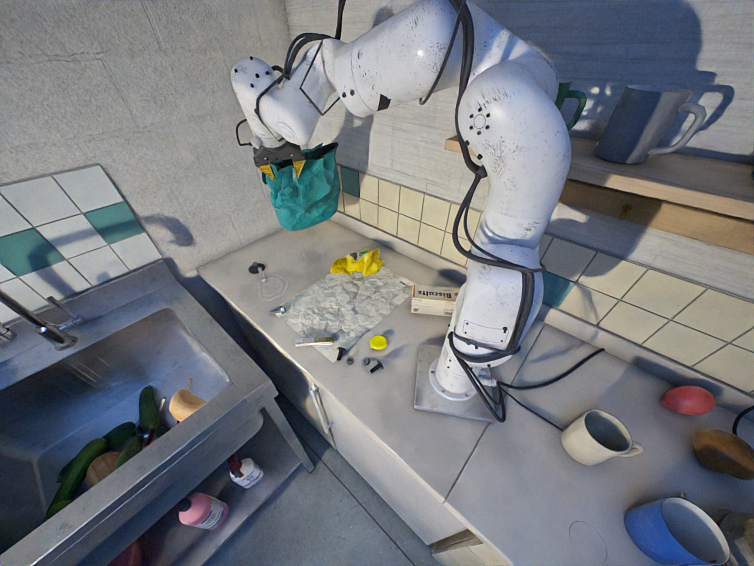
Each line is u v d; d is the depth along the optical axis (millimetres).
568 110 555
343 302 896
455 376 598
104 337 800
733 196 358
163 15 678
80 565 589
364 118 887
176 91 761
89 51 621
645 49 453
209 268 1030
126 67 673
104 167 726
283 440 1225
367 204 1082
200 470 741
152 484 571
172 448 584
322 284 961
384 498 1182
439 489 530
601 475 545
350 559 1110
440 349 745
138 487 547
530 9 515
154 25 675
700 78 434
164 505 699
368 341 784
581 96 464
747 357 570
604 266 654
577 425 543
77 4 582
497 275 327
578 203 611
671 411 636
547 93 296
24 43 557
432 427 613
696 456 569
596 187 577
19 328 733
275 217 1187
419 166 848
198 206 939
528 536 480
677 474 546
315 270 1019
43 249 707
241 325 1260
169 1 675
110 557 644
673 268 578
